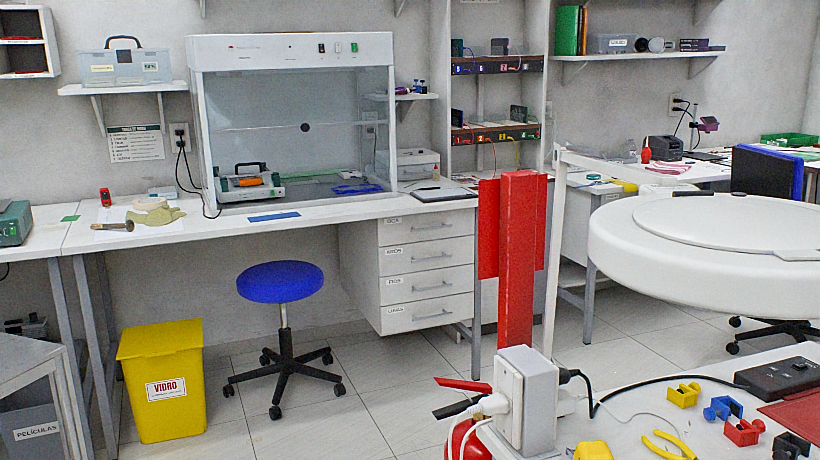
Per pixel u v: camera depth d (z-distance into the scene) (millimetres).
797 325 2963
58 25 2454
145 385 2307
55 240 2093
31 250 1996
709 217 428
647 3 3365
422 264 2537
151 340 2363
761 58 3737
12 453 2177
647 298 3615
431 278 2568
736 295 360
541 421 958
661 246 395
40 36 2436
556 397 966
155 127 2665
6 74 2258
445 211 2513
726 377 1188
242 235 2917
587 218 3003
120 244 2075
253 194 2430
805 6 3754
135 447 2371
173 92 2659
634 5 3340
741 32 3636
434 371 2872
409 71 2998
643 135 3577
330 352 3061
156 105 2649
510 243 1006
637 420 1061
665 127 3617
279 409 2516
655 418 1066
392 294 2524
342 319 3206
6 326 2499
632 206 487
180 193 2708
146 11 2547
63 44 2475
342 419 2522
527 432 954
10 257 1970
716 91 3681
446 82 2870
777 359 1249
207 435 2435
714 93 3680
